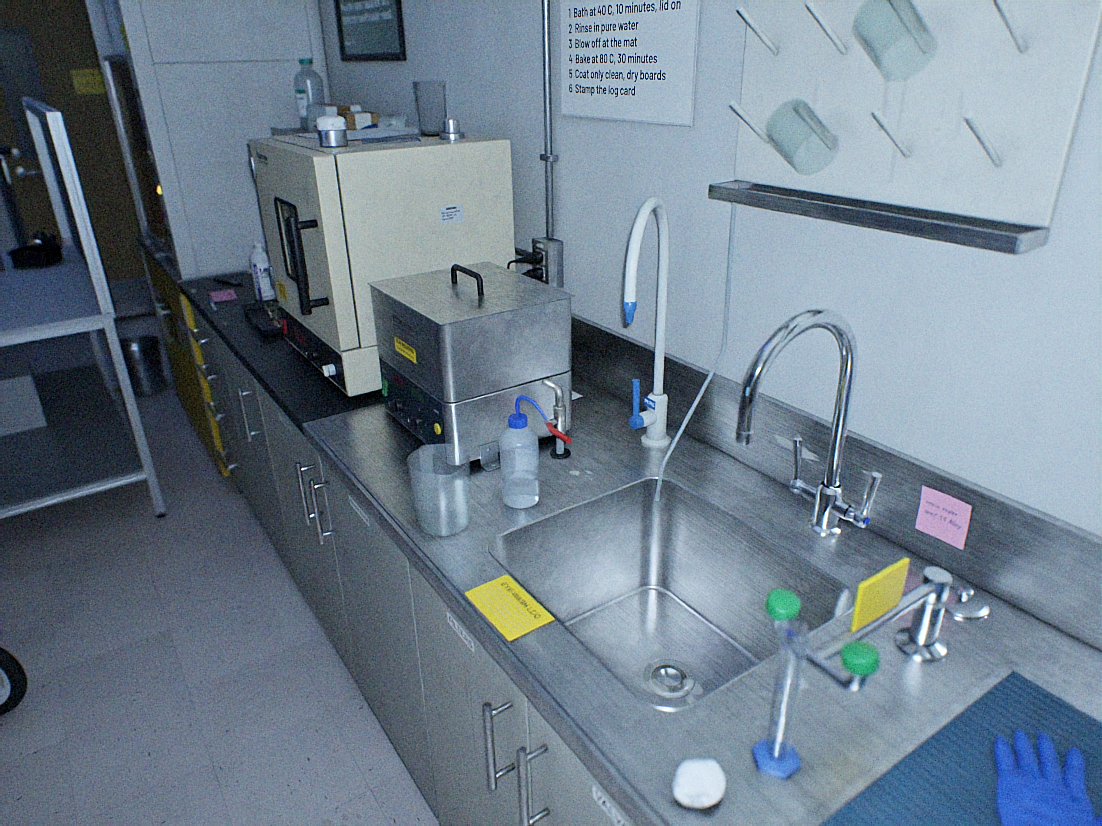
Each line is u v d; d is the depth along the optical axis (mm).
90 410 3401
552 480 1438
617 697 952
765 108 1237
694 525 1402
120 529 2944
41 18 4531
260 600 2541
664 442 1550
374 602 1648
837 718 915
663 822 797
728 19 1275
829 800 809
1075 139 904
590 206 1716
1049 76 894
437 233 1736
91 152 4894
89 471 2894
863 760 861
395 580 1469
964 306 1065
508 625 1072
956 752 861
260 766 1945
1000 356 1041
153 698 2160
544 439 1591
